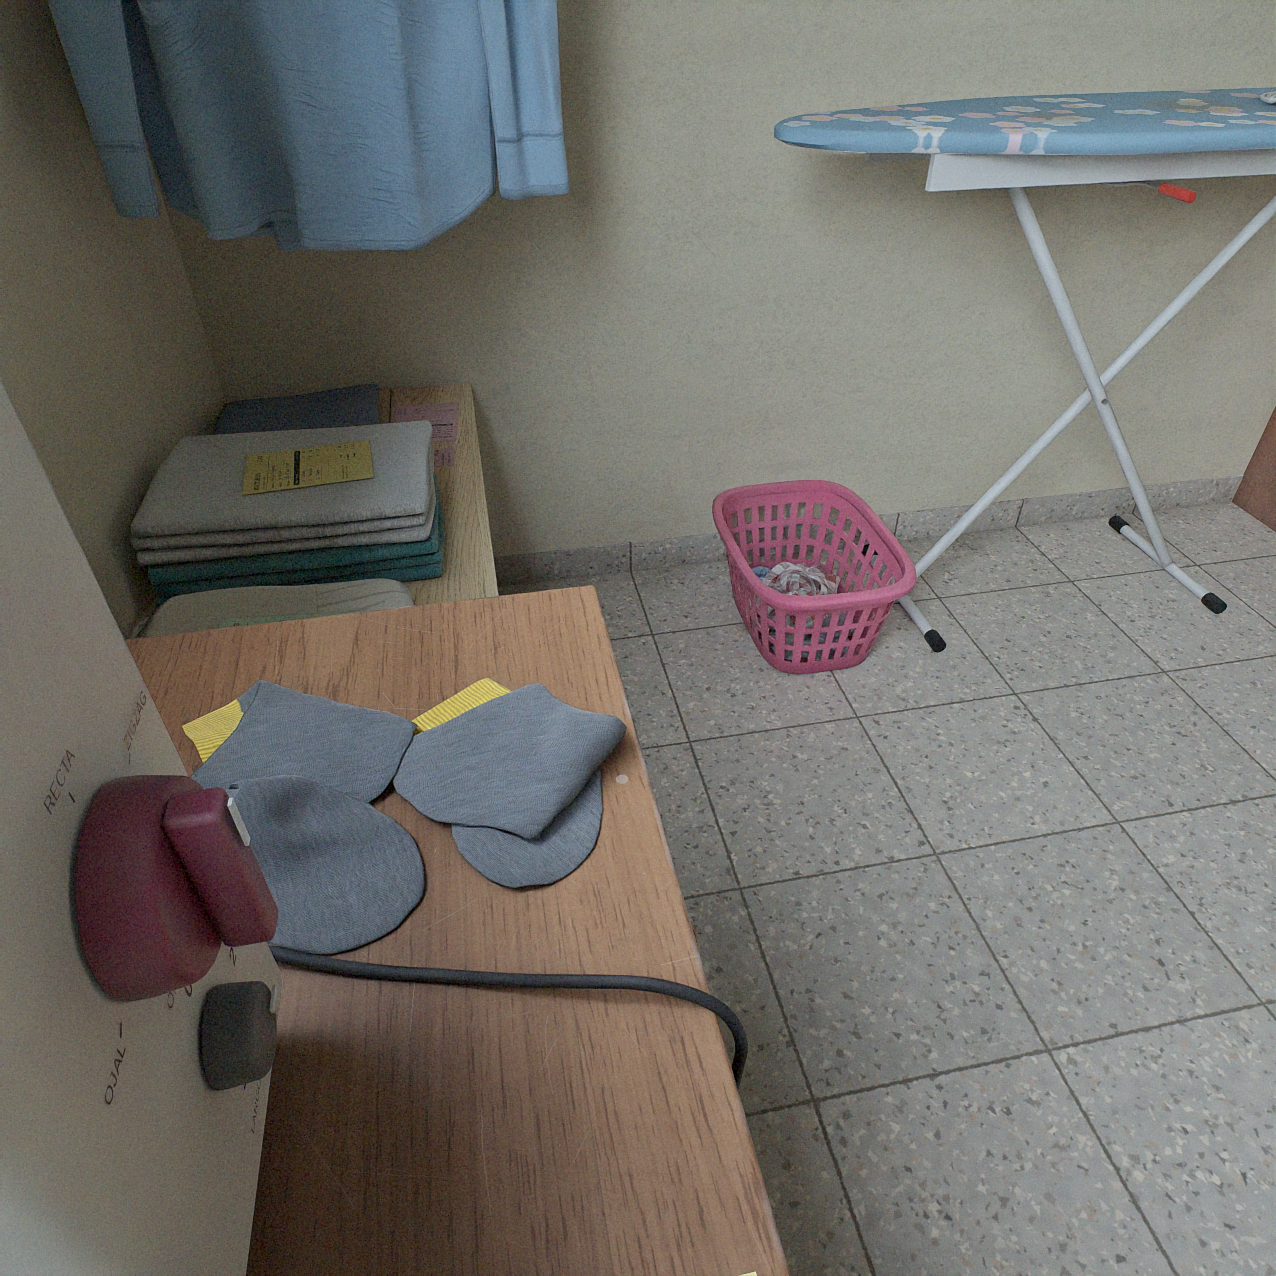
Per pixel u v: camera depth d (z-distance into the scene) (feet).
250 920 0.605
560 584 6.071
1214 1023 3.603
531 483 5.643
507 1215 0.861
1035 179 4.007
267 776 1.289
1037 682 5.257
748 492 5.782
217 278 4.566
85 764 0.553
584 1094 0.951
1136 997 3.692
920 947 3.878
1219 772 4.686
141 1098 0.570
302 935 1.096
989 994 3.705
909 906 4.043
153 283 4.019
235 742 1.315
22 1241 0.488
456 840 1.209
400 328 4.900
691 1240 0.844
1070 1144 3.243
